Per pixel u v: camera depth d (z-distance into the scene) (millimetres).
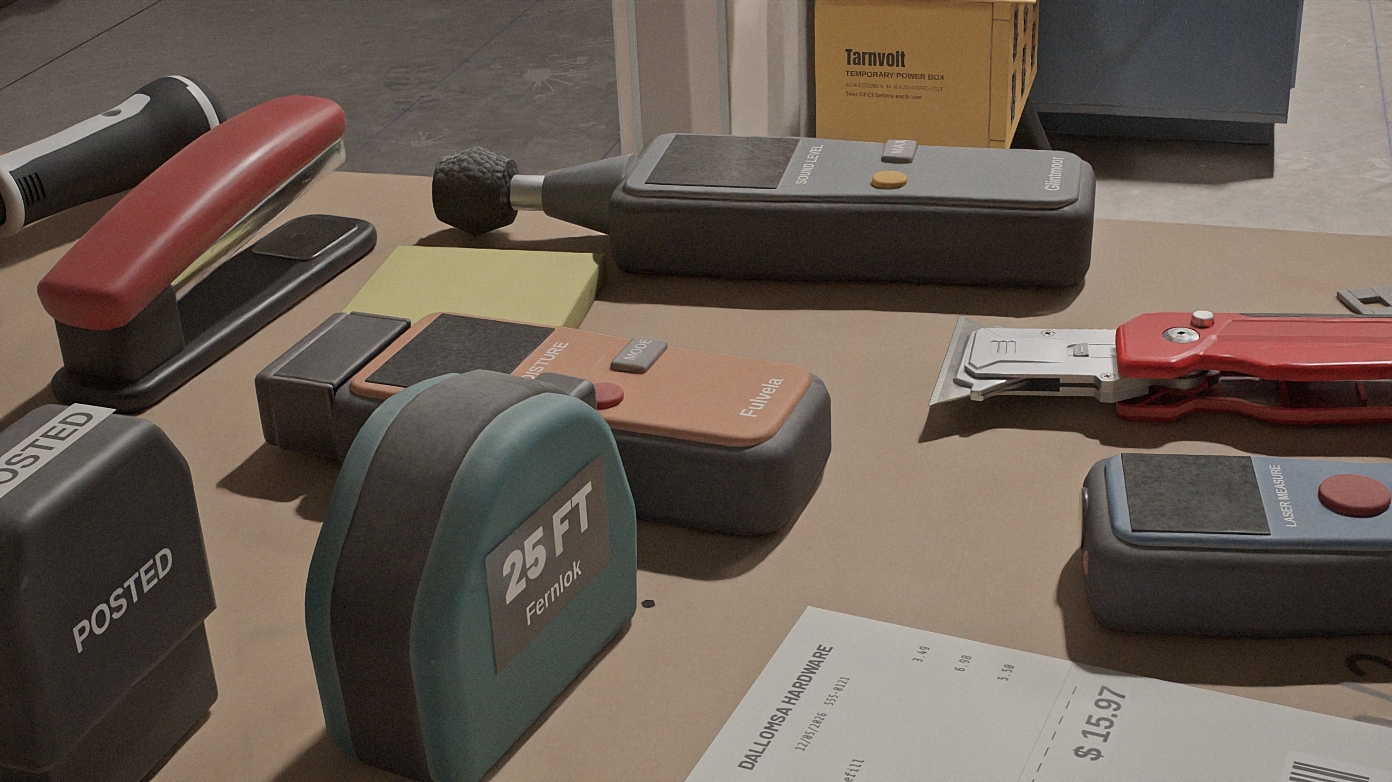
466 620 398
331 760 429
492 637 409
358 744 419
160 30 3833
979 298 633
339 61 3589
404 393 423
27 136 3284
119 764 412
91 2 4050
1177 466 474
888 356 597
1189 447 538
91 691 394
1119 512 457
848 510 516
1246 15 2765
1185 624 451
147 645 411
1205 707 430
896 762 418
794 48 2837
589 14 3795
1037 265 629
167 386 592
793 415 508
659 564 496
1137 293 631
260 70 3561
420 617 395
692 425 499
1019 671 446
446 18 3815
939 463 536
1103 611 455
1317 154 2942
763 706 438
